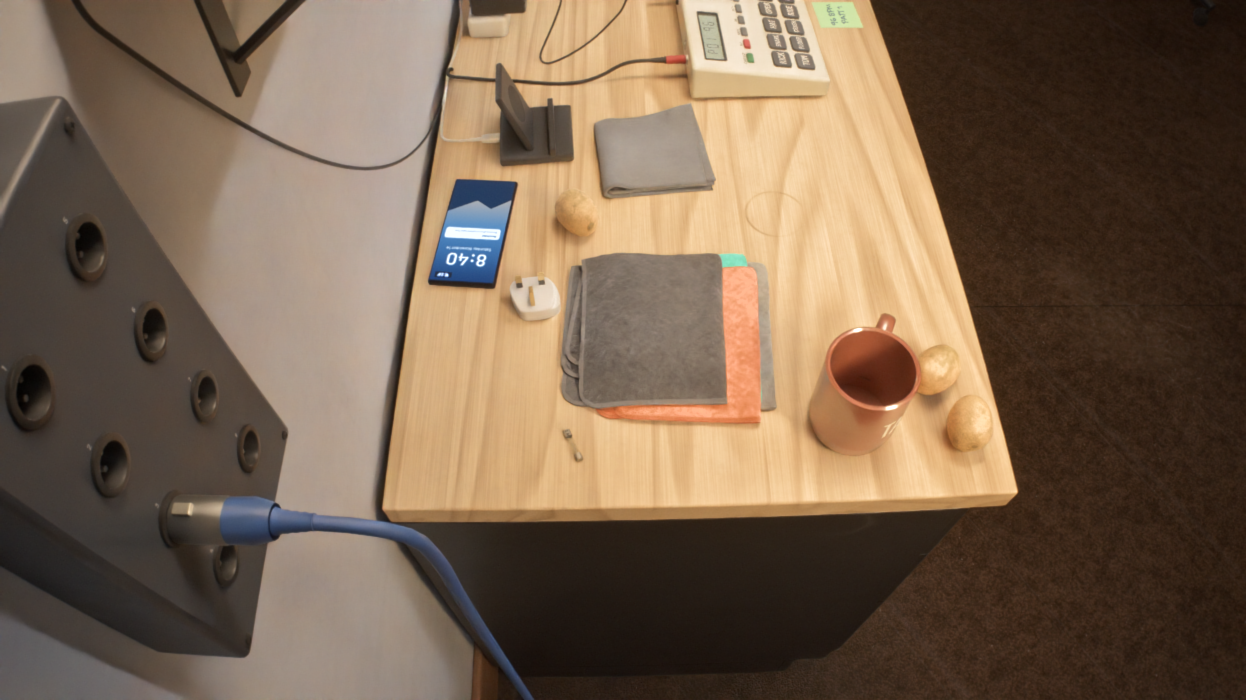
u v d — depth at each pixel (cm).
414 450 75.7
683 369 77.1
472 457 75.3
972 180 197.5
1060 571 144.8
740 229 89.5
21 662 27.1
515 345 81.7
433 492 73.4
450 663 104.9
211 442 34.5
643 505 72.8
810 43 102.1
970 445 72.4
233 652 35.8
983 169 199.6
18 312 22.0
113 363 27.1
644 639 114.1
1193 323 174.5
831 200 91.8
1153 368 168.1
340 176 67.5
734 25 102.0
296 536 56.5
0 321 21.1
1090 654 136.1
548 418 77.4
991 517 150.9
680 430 76.6
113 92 34.6
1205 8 244.4
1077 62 224.3
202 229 43.8
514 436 76.4
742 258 84.7
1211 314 175.8
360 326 72.8
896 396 74.2
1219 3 246.8
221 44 44.5
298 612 56.0
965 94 214.9
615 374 77.5
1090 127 209.0
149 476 29.3
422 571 92.6
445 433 76.6
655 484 73.8
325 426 63.4
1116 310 176.4
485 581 90.3
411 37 90.7
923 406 77.7
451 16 112.9
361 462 72.1
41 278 23.1
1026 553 146.9
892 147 96.4
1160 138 207.6
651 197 92.0
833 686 135.2
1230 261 184.5
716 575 89.7
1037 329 173.8
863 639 139.4
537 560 84.3
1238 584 141.4
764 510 73.9
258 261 51.4
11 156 22.3
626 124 96.6
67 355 24.4
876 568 89.7
